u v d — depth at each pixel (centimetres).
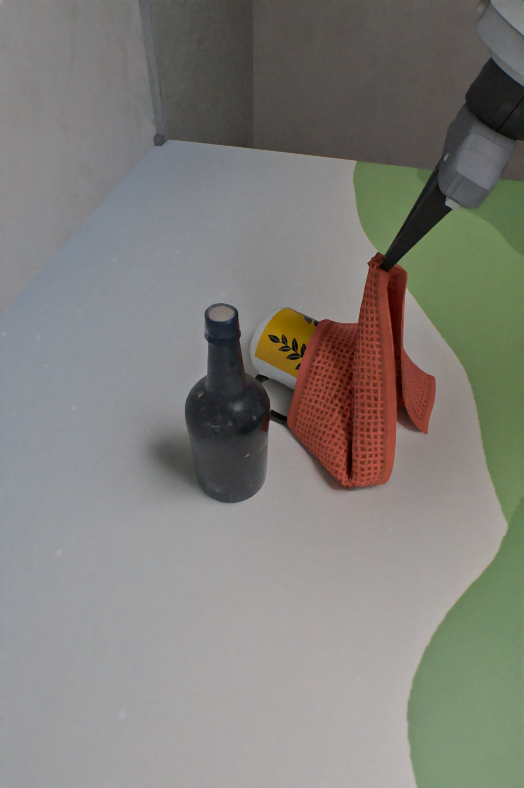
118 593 47.2
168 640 44.5
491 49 30.5
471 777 38.2
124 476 55.5
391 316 53.6
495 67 32.6
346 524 52.0
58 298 75.5
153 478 55.4
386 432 50.5
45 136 75.1
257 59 180.5
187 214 91.5
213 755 39.0
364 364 49.7
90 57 82.0
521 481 55.5
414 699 41.7
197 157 106.7
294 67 179.5
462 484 55.2
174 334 70.5
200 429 44.8
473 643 44.6
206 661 43.5
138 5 93.0
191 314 73.4
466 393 63.9
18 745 39.2
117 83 91.3
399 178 101.4
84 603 46.5
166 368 66.2
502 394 63.8
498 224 90.4
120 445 58.2
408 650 44.2
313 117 190.0
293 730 40.2
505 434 59.7
